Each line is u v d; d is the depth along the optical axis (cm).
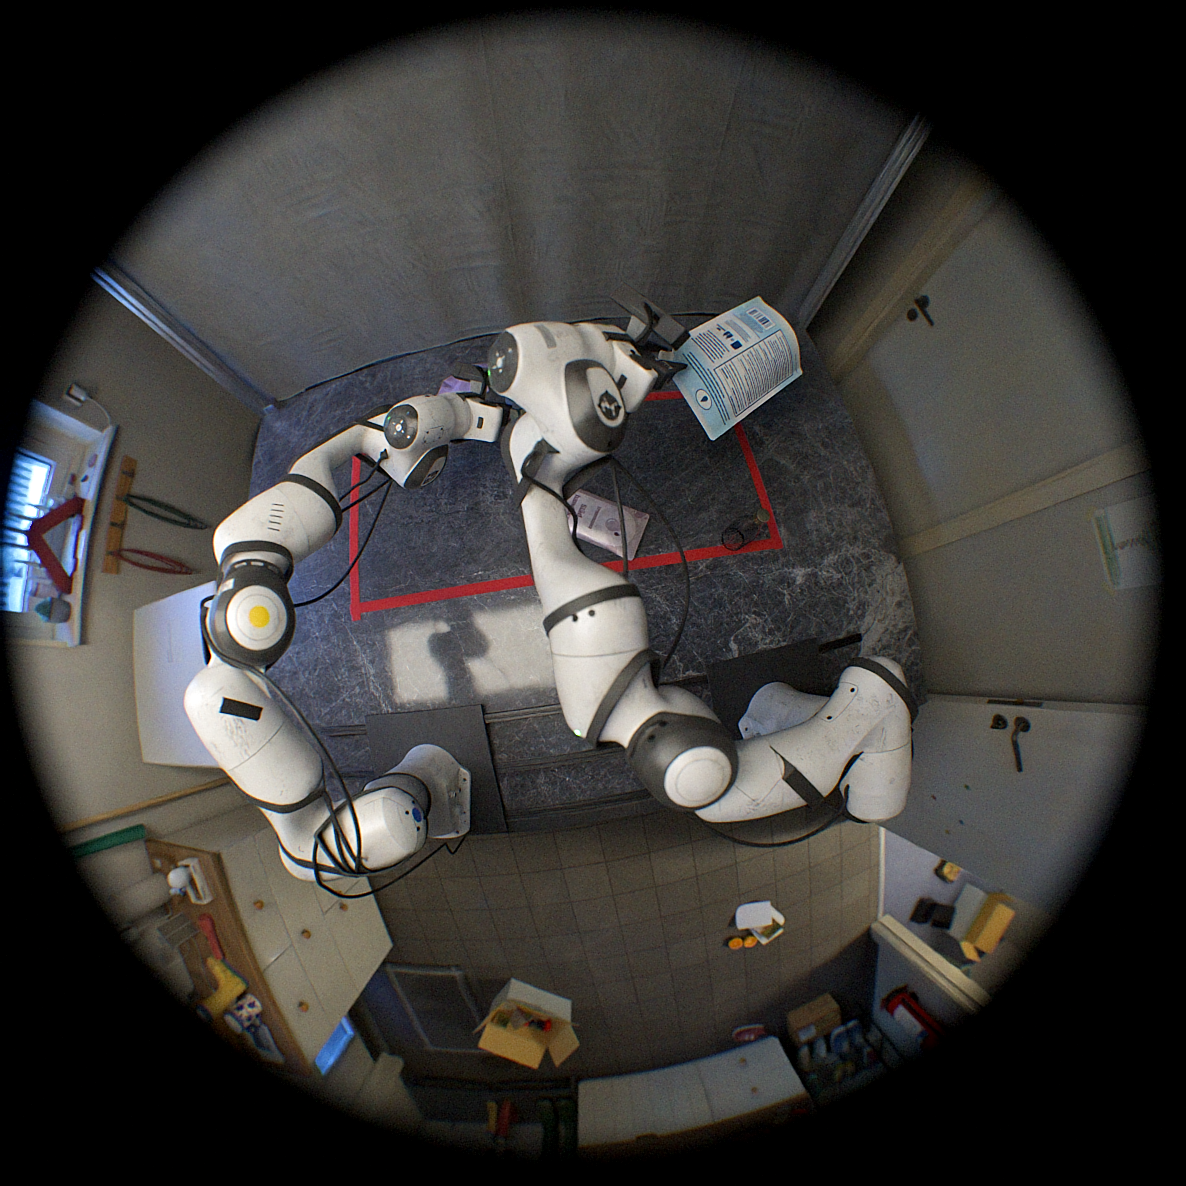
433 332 90.5
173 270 39.9
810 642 78.8
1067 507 51.3
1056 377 47.8
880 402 119.4
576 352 36.9
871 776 39.0
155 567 91.1
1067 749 42.9
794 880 139.1
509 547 85.1
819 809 146.0
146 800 66.2
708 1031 120.0
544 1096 100.9
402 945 131.2
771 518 86.8
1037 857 49.1
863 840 141.6
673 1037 119.7
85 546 60.7
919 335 88.2
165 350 90.4
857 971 123.8
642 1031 121.3
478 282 77.8
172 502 103.6
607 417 38.0
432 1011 121.2
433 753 71.5
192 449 114.0
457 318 88.4
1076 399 44.5
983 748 69.2
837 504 87.9
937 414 93.5
